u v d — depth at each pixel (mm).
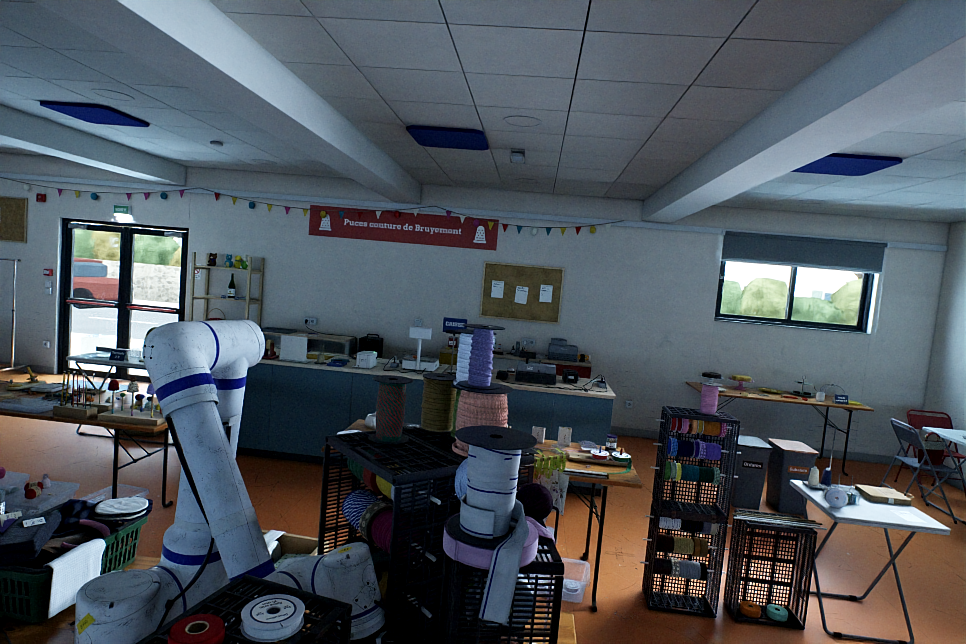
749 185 4306
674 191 5429
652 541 3402
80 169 7654
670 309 7103
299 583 1215
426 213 7288
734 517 3302
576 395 4996
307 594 961
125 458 4994
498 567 1084
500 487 1123
